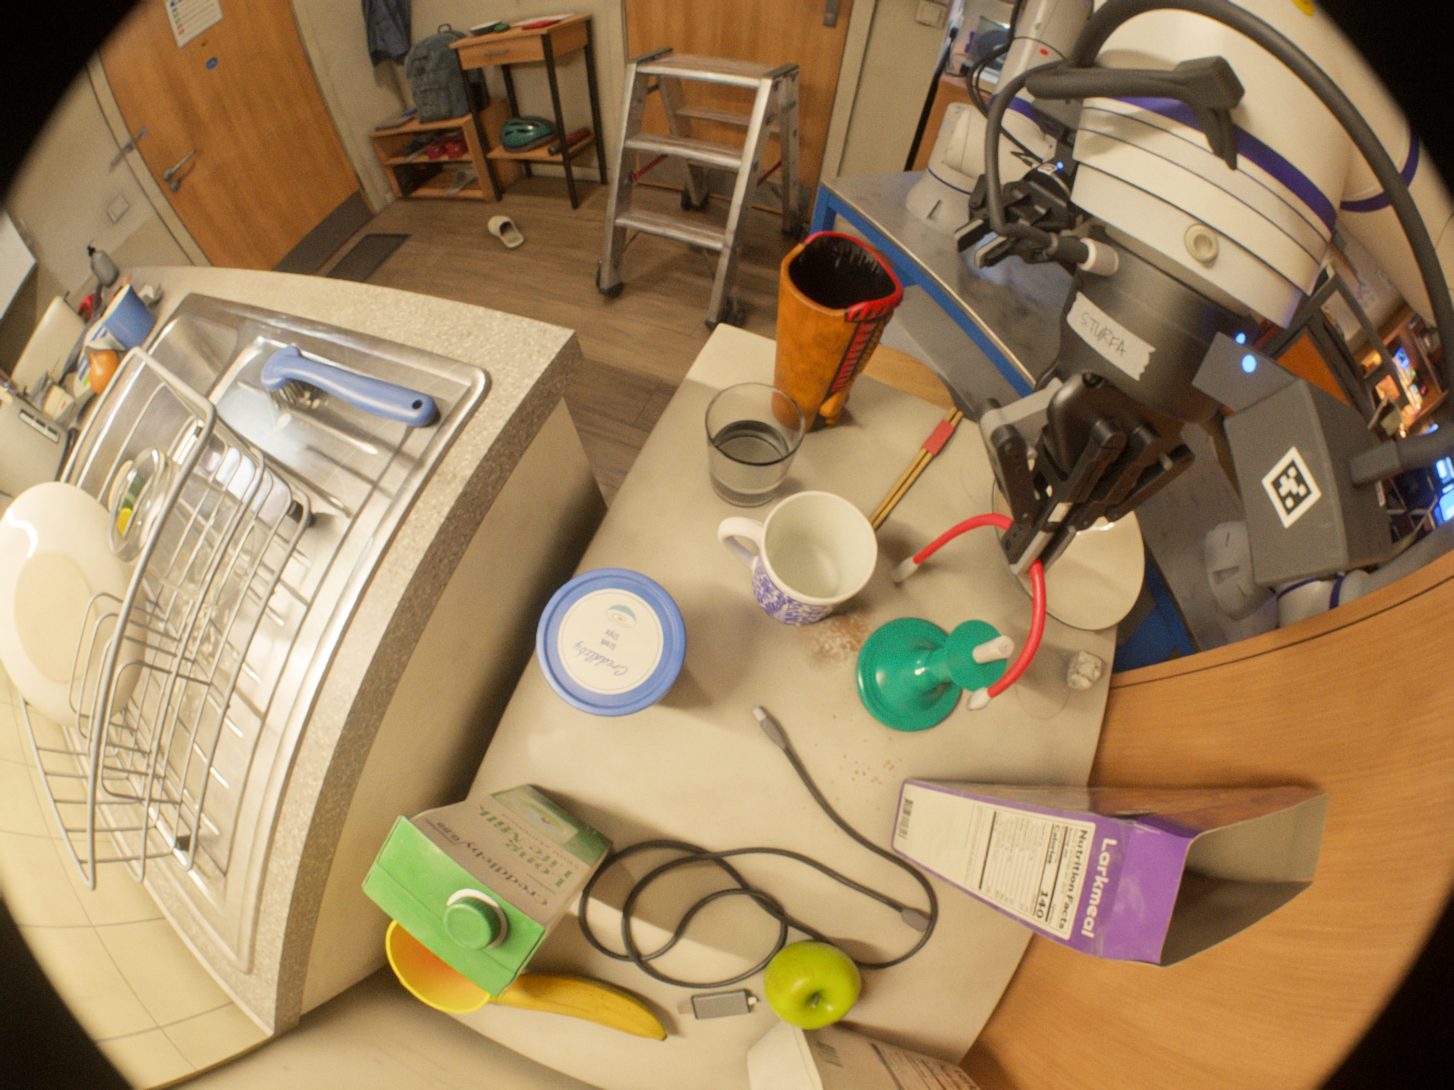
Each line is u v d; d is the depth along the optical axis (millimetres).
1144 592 900
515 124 1423
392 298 327
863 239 1674
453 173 1844
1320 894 82
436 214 1747
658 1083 263
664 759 379
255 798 188
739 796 371
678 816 363
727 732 389
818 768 381
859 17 849
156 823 144
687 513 454
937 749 389
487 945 157
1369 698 113
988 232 371
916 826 322
